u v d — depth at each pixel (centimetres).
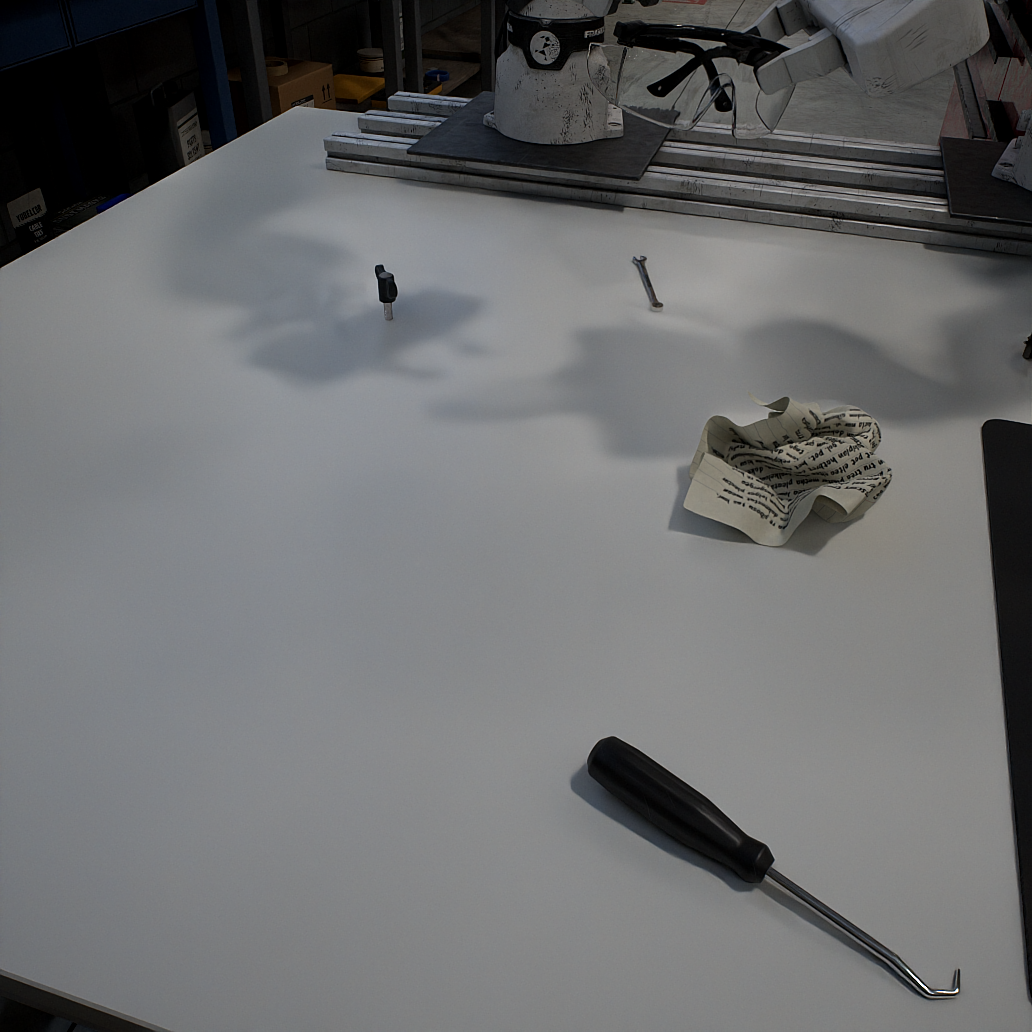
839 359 86.3
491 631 58.3
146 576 61.8
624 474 71.6
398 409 78.4
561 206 115.8
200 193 117.4
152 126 242.1
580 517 67.4
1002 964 42.4
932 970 42.1
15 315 90.7
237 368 83.4
